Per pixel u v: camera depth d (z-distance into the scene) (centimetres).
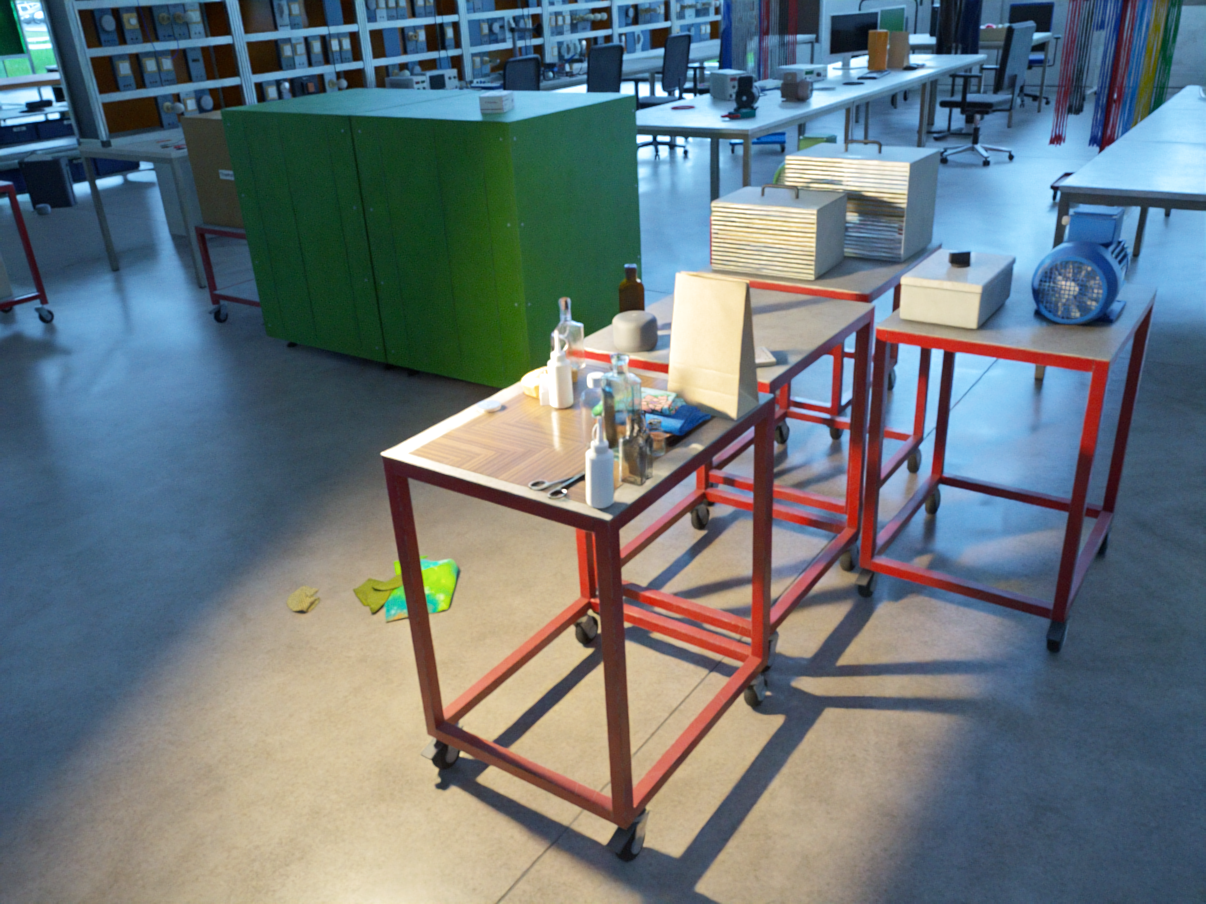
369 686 243.8
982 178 752.7
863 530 257.2
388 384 426.8
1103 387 210.5
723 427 186.9
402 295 411.2
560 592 276.7
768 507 209.3
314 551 303.4
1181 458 330.2
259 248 452.1
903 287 232.2
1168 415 360.7
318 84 720.4
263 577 291.4
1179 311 461.1
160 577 294.3
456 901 185.7
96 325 524.8
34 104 873.2
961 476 298.4
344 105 419.9
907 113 1081.4
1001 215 644.8
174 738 230.2
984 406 375.7
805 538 296.2
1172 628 248.8
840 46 770.8
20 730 235.4
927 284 228.6
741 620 238.4
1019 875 184.7
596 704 233.7
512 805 206.5
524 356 386.0
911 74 722.9
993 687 232.2
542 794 208.8
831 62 1312.2
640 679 241.1
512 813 204.5
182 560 302.5
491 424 193.1
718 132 534.3
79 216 791.7
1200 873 183.2
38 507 338.9
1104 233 226.4
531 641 235.0
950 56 833.6
